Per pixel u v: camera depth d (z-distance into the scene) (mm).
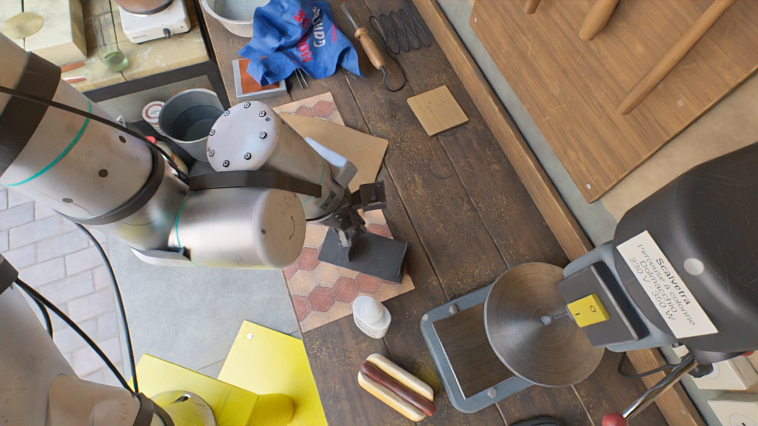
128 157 381
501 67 847
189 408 635
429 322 739
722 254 235
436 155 929
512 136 882
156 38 1125
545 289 566
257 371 1498
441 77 1029
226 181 437
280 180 452
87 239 1699
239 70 983
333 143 893
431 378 729
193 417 625
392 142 939
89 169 351
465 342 725
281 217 451
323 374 725
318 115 960
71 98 339
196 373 689
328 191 558
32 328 279
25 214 1732
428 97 986
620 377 743
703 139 511
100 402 315
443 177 905
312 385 1485
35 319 288
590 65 621
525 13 722
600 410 718
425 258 824
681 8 467
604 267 324
